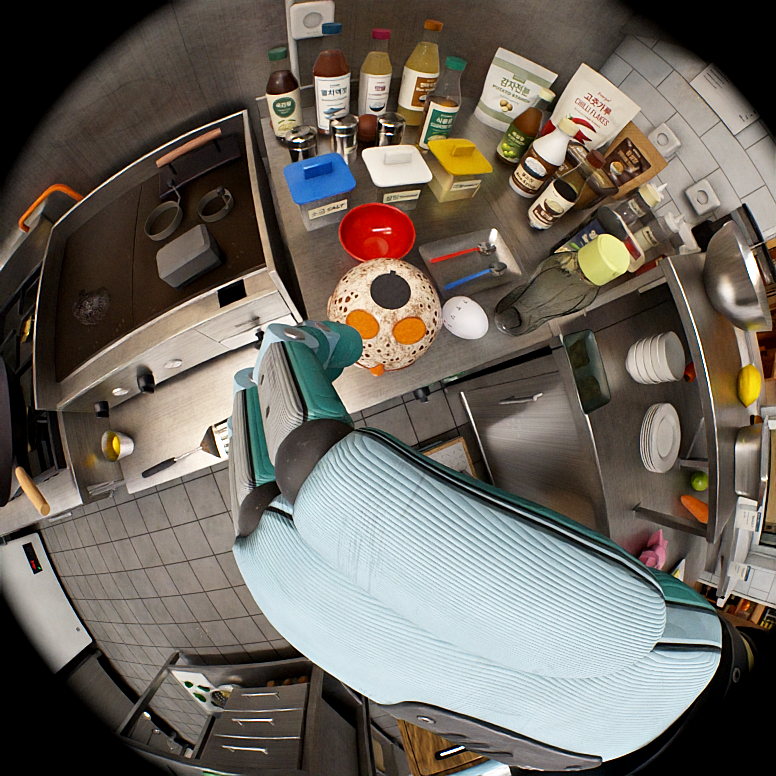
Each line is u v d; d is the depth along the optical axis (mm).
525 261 463
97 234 327
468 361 422
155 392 502
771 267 193
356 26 253
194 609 968
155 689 510
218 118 360
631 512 455
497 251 450
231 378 539
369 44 308
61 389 303
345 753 497
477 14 238
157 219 359
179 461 498
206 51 184
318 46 282
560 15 195
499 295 444
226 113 358
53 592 565
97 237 327
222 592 1020
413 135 463
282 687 682
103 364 333
